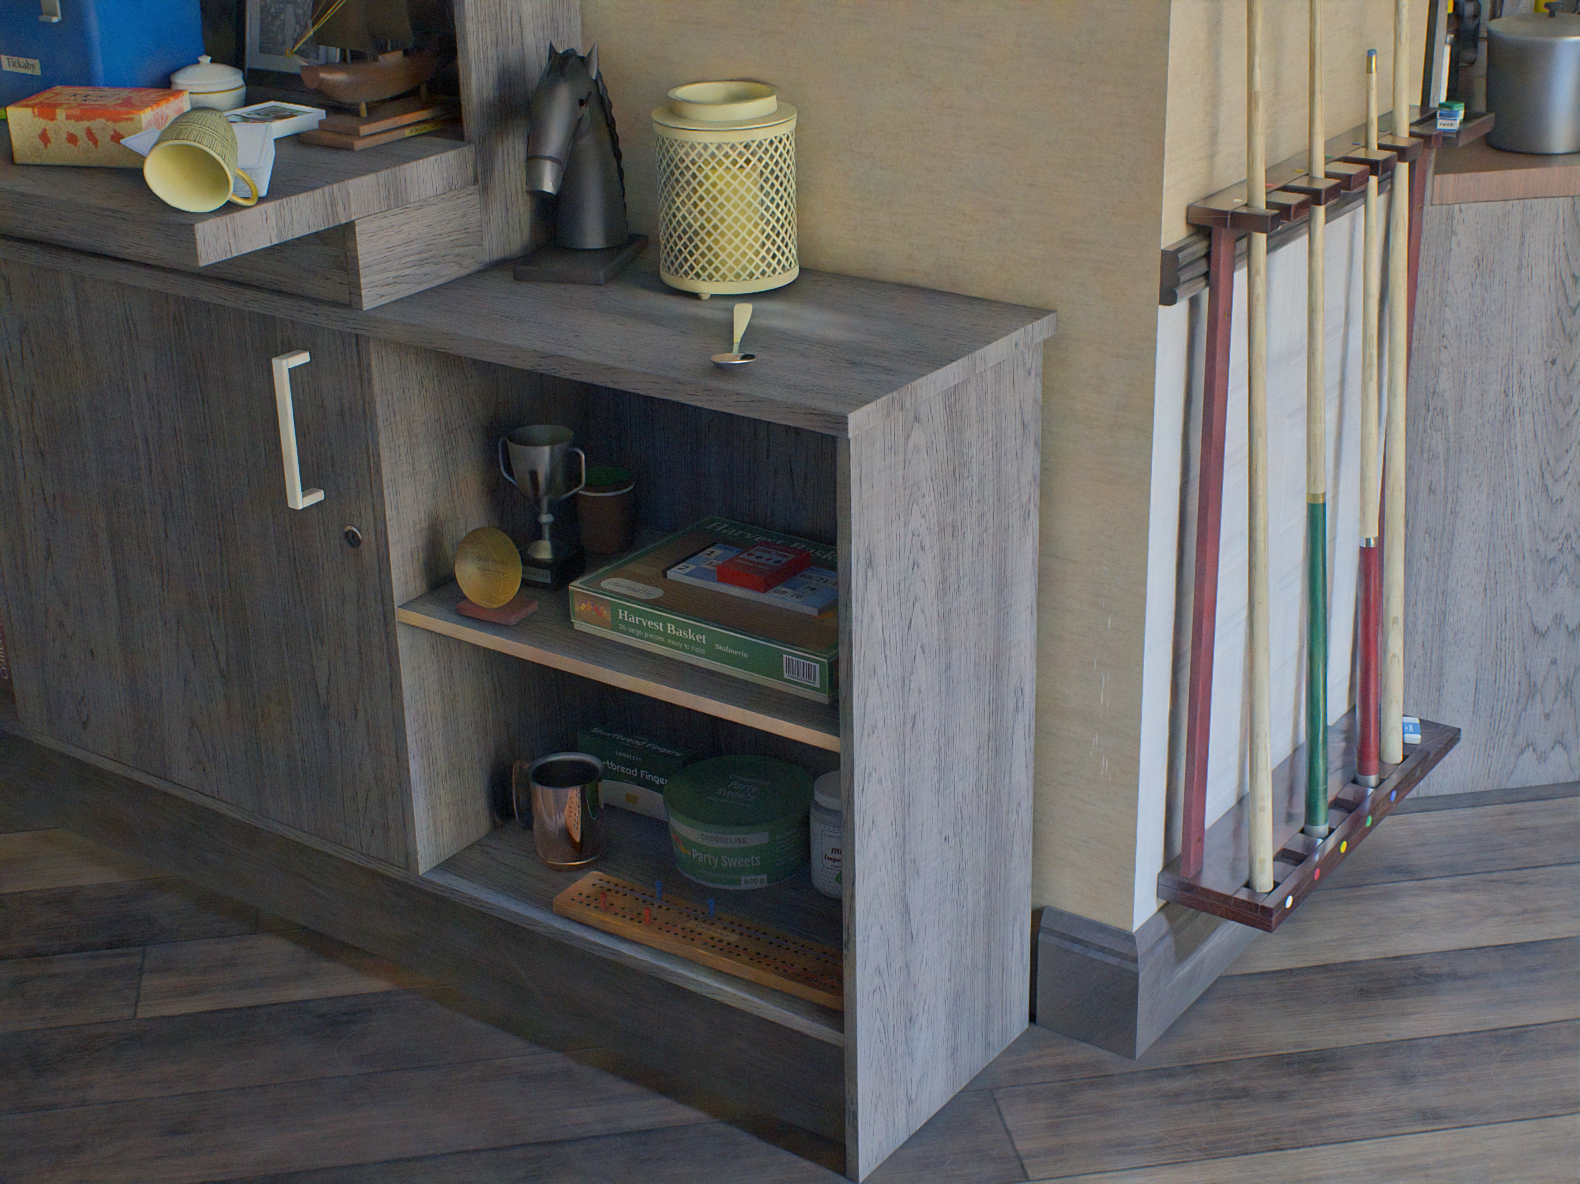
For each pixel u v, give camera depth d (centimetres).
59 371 302.0
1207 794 293.3
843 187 271.9
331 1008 301.5
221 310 279.9
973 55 256.3
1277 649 302.0
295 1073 288.6
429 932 304.6
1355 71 283.1
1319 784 290.5
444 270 274.6
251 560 292.3
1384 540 301.2
